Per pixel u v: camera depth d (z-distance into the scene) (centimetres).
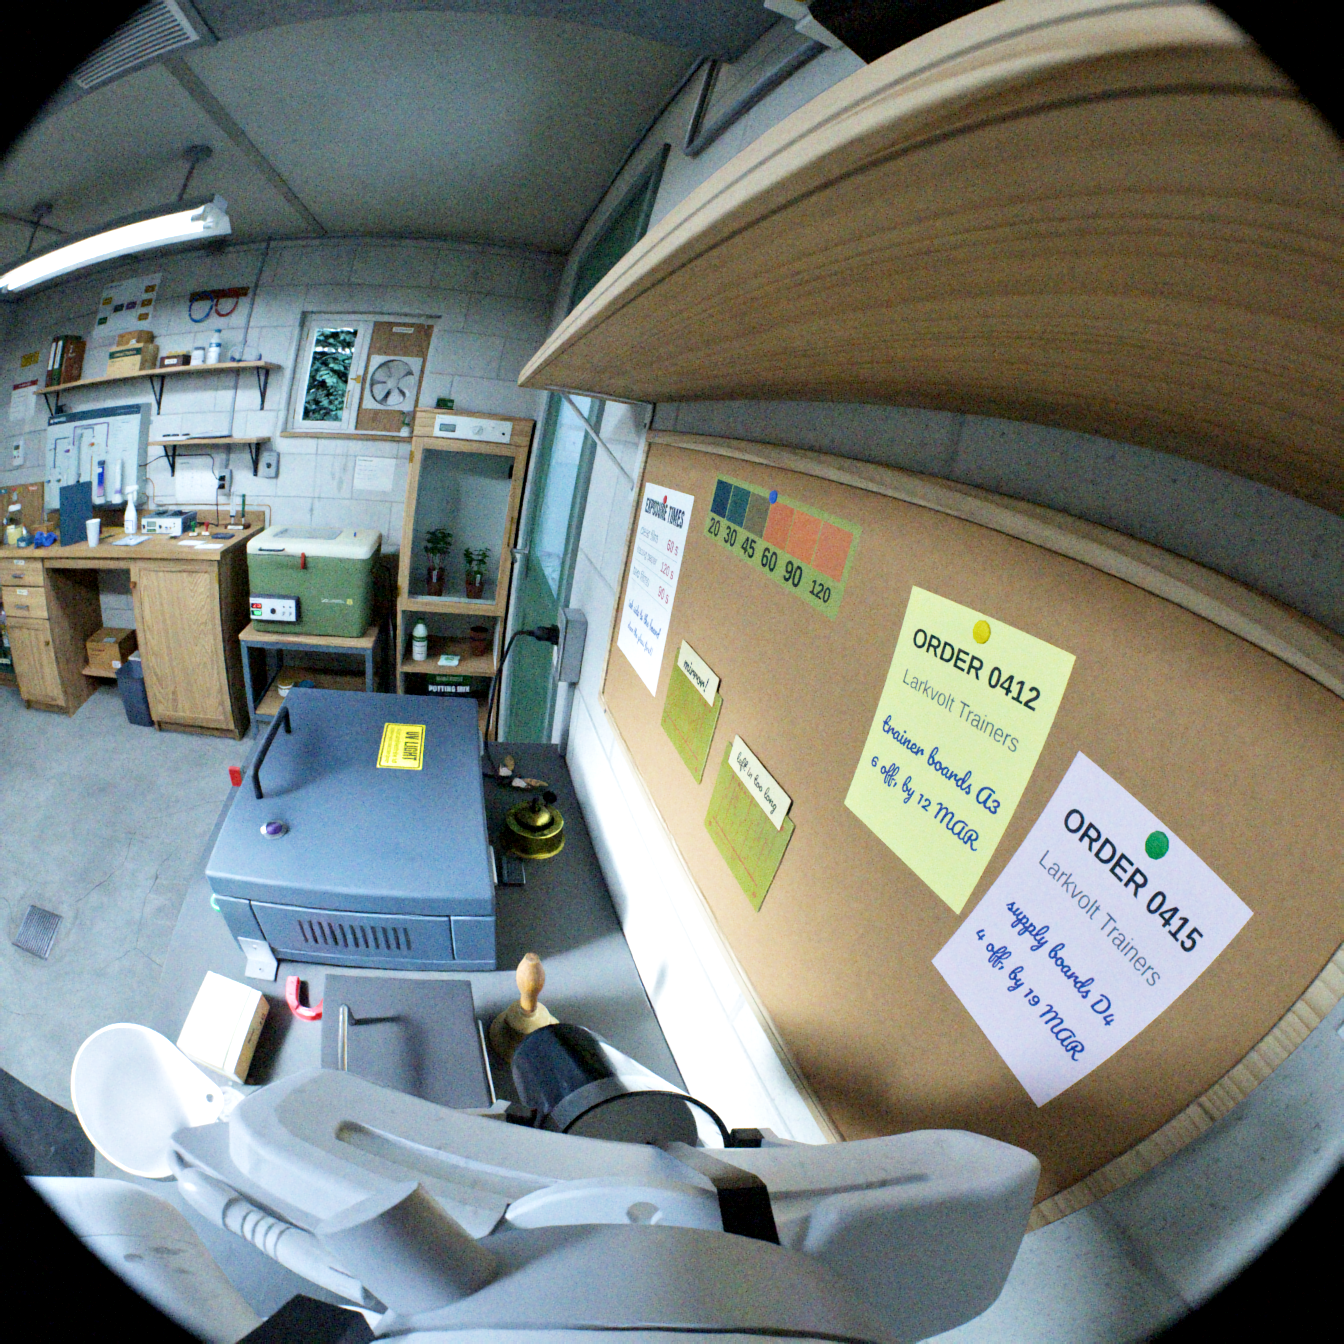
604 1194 6.3
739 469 41.8
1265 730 9.0
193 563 154.4
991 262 7.3
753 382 32.2
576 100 79.3
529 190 135.4
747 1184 6.7
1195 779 11.3
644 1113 15.4
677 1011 48.4
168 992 31.1
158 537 157.0
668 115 76.9
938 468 24.5
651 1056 47.6
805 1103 26.0
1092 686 15.7
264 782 51.5
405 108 73.8
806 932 29.9
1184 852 11.1
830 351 19.1
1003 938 17.4
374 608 222.3
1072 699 16.5
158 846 120.2
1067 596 16.9
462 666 231.3
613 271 18.1
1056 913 15.4
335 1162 5.5
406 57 51.6
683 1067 45.9
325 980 35.8
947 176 5.1
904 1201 5.7
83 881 86.9
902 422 26.7
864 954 25.1
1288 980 5.7
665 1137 15.1
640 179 84.6
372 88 60.6
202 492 182.7
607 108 83.0
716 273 13.0
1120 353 8.2
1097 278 5.9
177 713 170.7
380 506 222.6
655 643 56.4
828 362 21.2
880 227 7.7
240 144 63.3
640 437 70.2
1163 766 12.6
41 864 77.4
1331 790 6.3
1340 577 6.8
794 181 6.8
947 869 21.0
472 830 56.5
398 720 72.5
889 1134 19.6
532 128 92.9
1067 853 15.6
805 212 8.0
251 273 149.8
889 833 24.7
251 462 189.0
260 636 179.0
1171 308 5.2
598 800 78.0
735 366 27.9
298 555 176.9
